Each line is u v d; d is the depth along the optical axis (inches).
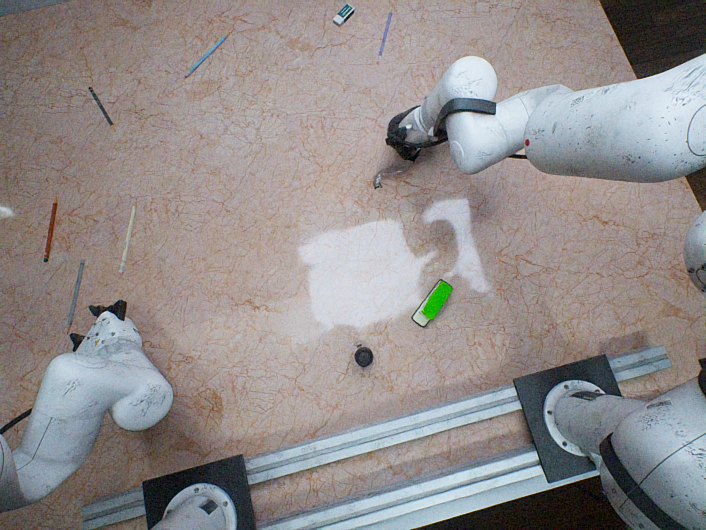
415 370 29.55
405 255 31.56
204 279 31.36
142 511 26.24
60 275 31.61
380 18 36.71
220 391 29.42
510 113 20.66
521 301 30.60
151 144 34.12
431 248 31.66
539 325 30.16
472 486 26.29
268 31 36.57
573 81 34.91
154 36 36.63
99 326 24.85
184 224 32.43
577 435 23.94
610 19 72.65
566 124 14.14
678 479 12.29
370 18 36.73
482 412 27.32
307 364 29.76
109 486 28.07
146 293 31.17
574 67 35.23
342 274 31.29
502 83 34.97
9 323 30.80
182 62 35.95
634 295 30.57
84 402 17.51
